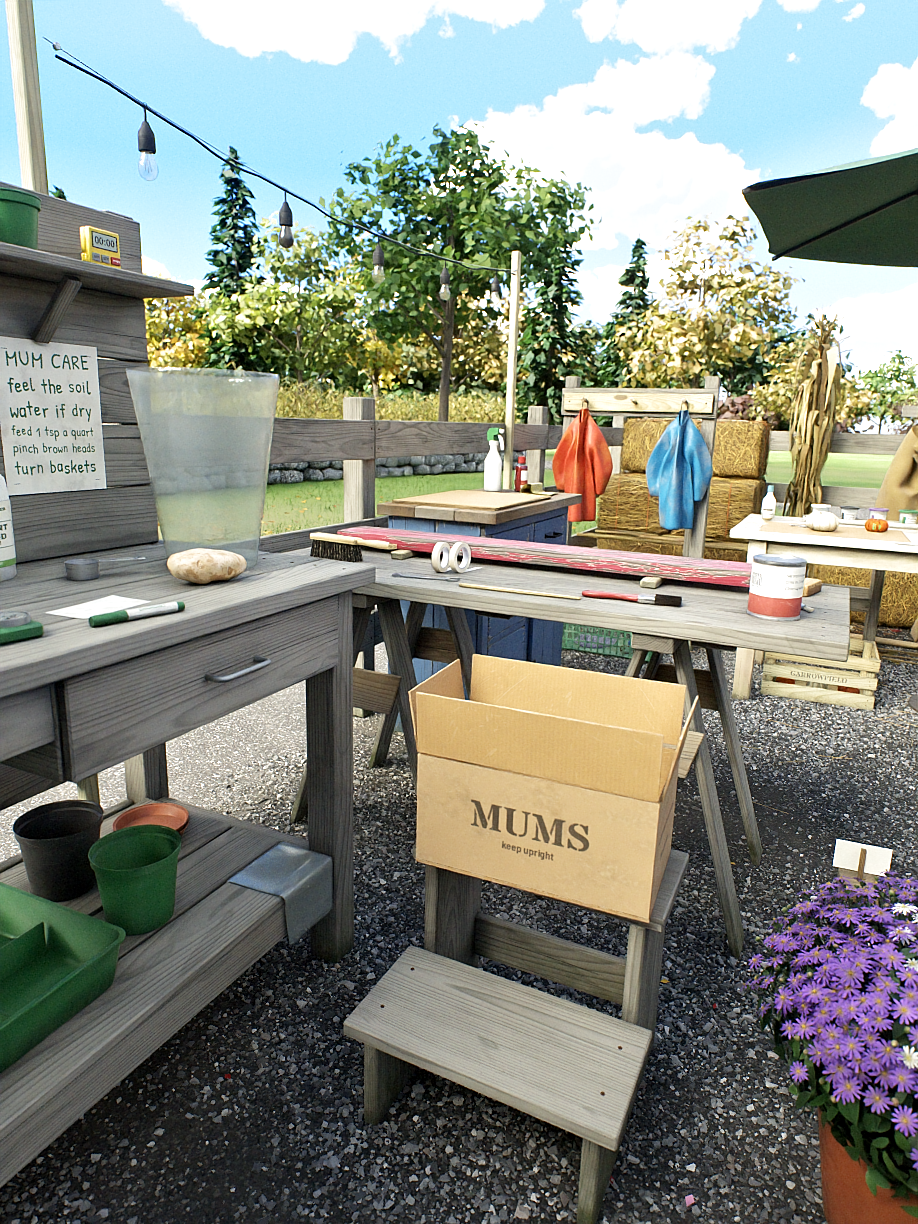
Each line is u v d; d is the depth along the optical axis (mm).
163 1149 1241
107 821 1718
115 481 1628
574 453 4075
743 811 2070
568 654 3989
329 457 2598
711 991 1626
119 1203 1155
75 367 1512
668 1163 1241
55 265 1301
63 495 1523
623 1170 1225
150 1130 1274
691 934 1807
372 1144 1260
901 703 3399
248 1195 1172
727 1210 1170
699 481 3824
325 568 1505
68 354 1495
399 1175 1208
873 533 3244
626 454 5306
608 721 1390
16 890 1321
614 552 2079
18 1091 1030
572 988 1617
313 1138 1264
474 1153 1250
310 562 1573
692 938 1792
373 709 2050
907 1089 876
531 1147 1258
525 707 1449
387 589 1891
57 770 996
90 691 997
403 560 2201
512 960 1550
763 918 1874
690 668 1743
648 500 4822
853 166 2582
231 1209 1151
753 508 4791
